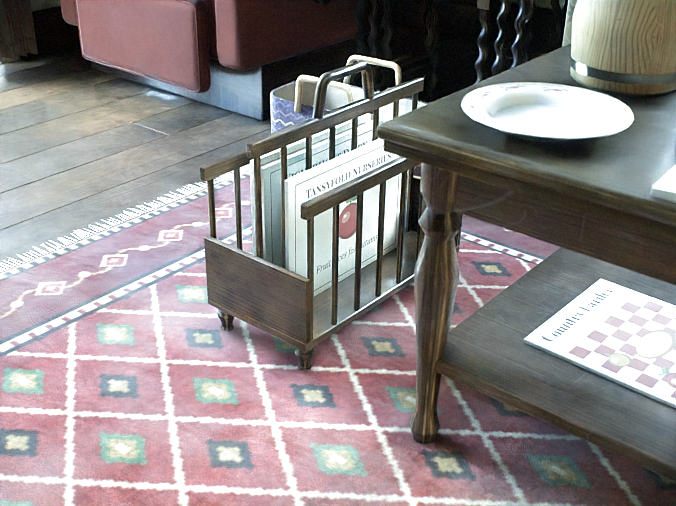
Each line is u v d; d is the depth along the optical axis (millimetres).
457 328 1142
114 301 1441
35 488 1060
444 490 1068
